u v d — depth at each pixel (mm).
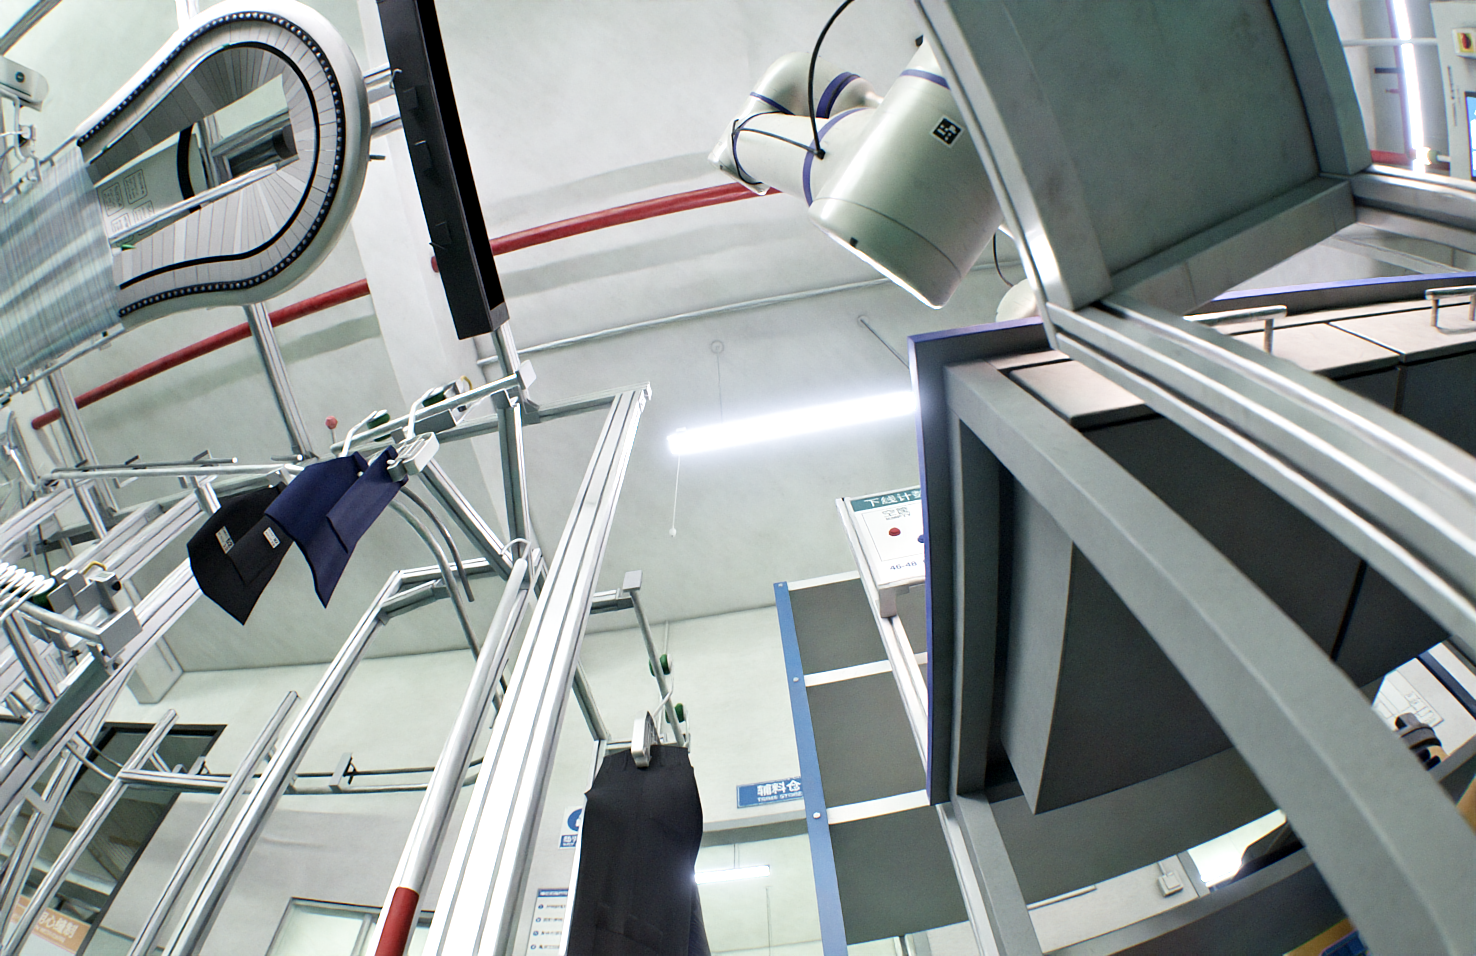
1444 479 139
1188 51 341
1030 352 597
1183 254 380
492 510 3582
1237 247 363
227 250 1801
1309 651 203
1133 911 1908
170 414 3831
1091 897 2035
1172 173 380
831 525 4106
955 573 694
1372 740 155
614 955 990
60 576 904
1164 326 318
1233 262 368
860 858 1089
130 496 4101
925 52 520
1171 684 568
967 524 638
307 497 939
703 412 3824
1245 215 377
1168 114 363
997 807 1039
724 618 4331
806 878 5651
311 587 4368
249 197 1778
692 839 1360
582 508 1424
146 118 1589
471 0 2885
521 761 783
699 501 4048
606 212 3113
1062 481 389
